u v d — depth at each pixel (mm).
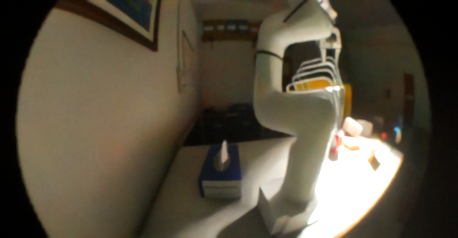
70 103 98
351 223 139
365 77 1745
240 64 2117
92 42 119
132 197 241
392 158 229
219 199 333
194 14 1475
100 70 165
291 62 2126
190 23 1196
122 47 224
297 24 167
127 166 254
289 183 216
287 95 212
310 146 172
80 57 101
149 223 231
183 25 874
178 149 702
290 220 178
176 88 753
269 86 246
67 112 93
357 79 2052
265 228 224
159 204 303
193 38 1459
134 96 312
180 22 770
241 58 2088
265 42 232
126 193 223
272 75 248
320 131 159
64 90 81
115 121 228
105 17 113
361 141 501
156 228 221
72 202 68
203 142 2023
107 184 170
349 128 614
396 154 226
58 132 72
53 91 57
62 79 72
